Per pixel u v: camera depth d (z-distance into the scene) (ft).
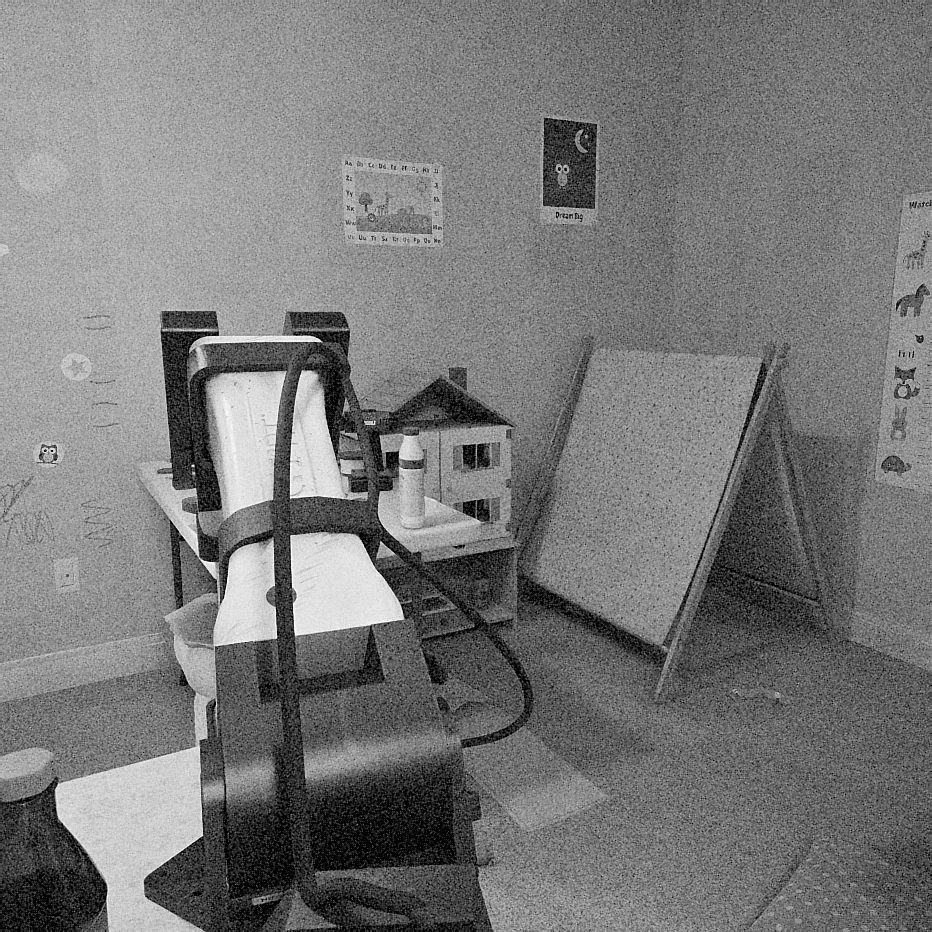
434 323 10.053
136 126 8.056
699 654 9.245
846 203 9.358
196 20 8.181
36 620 8.315
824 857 5.453
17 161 7.612
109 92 7.897
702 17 10.999
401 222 9.614
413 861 0.836
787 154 9.995
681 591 8.373
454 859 0.812
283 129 8.766
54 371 8.032
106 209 8.036
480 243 10.201
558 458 11.379
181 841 2.207
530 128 10.301
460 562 10.713
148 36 7.990
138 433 8.512
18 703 8.211
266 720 0.773
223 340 1.234
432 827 0.793
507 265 10.452
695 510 8.599
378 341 9.712
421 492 5.722
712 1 10.829
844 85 9.267
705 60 11.012
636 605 8.783
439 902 0.629
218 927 0.725
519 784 6.732
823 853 5.508
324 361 1.222
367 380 9.721
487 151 10.045
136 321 8.331
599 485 10.002
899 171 8.789
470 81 9.781
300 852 0.645
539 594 11.314
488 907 5.373
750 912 5.348
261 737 0.759
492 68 9.901
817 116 9.595
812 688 8.506
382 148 9.357
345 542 0.976
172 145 8.244
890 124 8.836
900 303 8.891
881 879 5.203
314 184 9.027
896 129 8.782
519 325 10.693
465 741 1.507
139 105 8.041
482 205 10.130
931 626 8.925
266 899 0.779
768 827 6.216
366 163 9.281
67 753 7.273
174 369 1.258
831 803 6.528
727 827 6.210
